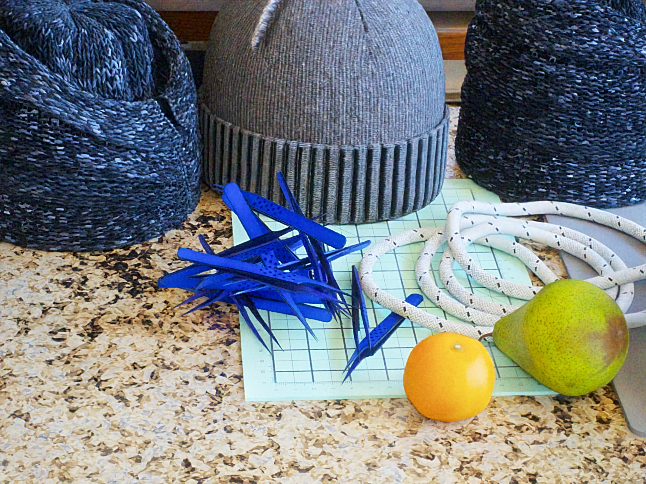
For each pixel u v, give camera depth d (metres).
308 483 0.949
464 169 1.293
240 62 1.188
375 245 1.173
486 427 1.004
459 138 1.306
